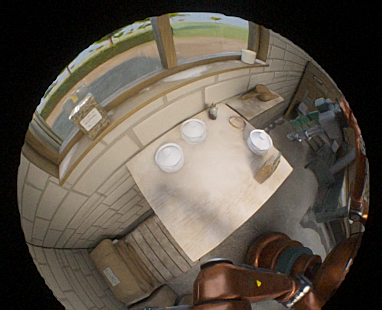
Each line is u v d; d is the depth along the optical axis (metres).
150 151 0.571
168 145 0.503
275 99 0.667
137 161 0.563
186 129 0.504
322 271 0.261
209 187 0.513
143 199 1.016
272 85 0.746
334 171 0.948
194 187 0.517
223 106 0.619
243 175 0.517
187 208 0.498
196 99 0.533
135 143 0.535
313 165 1.406
